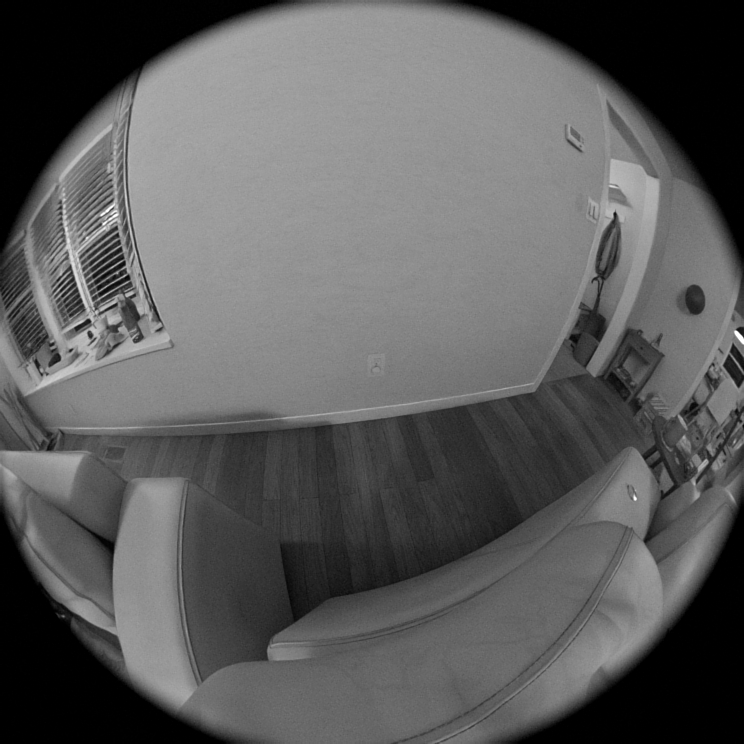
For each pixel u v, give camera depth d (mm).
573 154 300
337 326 752
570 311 864
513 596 91
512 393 1237
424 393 1076
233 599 226
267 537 520
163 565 153
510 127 295
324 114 283
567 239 591
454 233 583
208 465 865
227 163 318
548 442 986
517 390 1228
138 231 331
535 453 943
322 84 203
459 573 302
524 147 343
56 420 564
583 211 484
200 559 212
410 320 787
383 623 164
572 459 882
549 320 892
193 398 827
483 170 429
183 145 216
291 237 523
